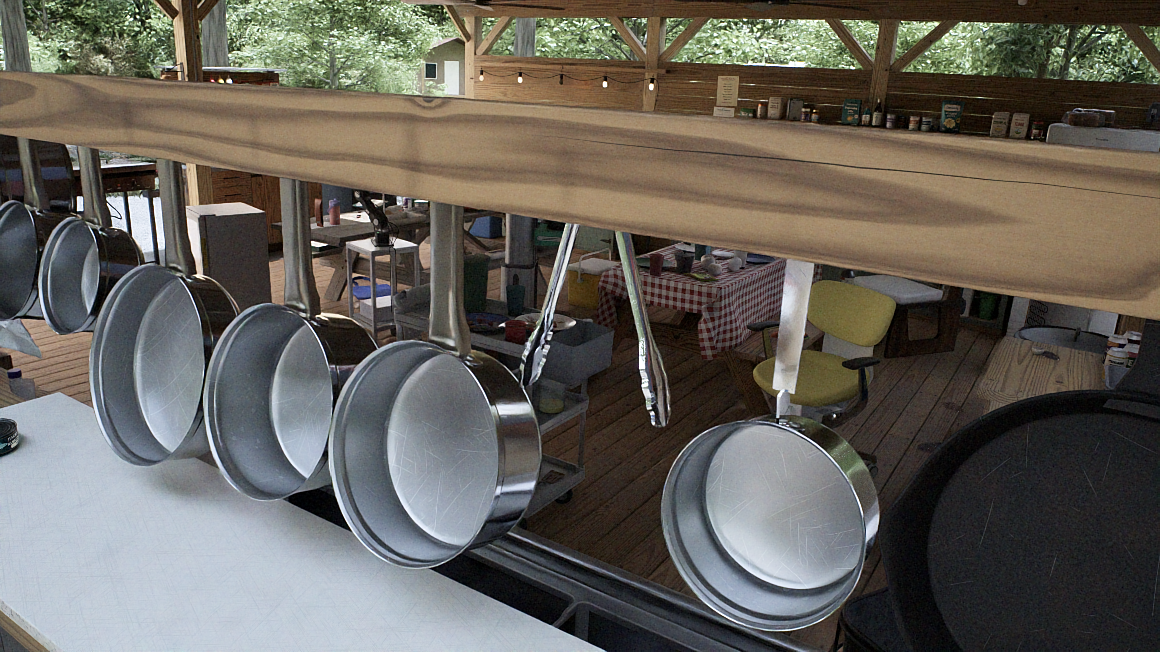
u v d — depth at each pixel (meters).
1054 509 0.549
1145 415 0.485
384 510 0.871
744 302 4.769
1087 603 0.541
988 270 0.481
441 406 0.879
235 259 5.501
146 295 1.115
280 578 0.923
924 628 0.574
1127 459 0.525
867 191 0.509
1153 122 6.032
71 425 1.273
